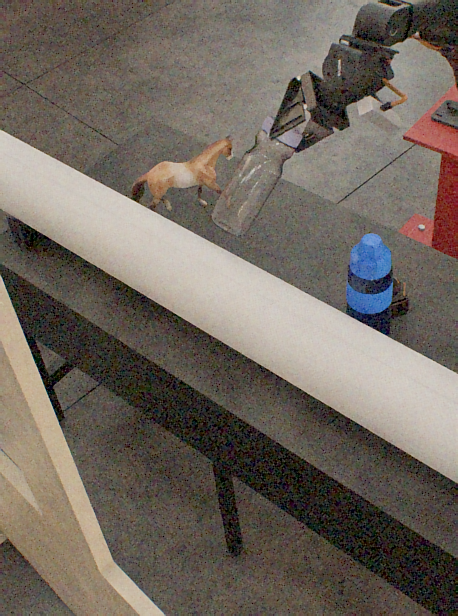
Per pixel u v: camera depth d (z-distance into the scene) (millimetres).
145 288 1565
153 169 1753
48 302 1747
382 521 1373
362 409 1334
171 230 1565
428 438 1274
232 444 1576
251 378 1539
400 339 1566
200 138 2978
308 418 1473
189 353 1589
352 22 3366
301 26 3380
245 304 1441
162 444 2182
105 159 1982
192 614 1889
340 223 1775
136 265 1558
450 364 1520
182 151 1975
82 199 1641
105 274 1741
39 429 1032
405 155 2823
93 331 1683
